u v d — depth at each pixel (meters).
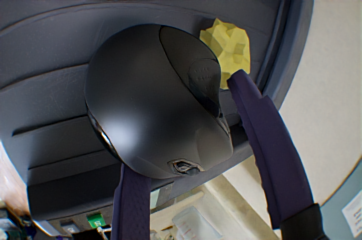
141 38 0.059
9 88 0.067
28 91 0.082
